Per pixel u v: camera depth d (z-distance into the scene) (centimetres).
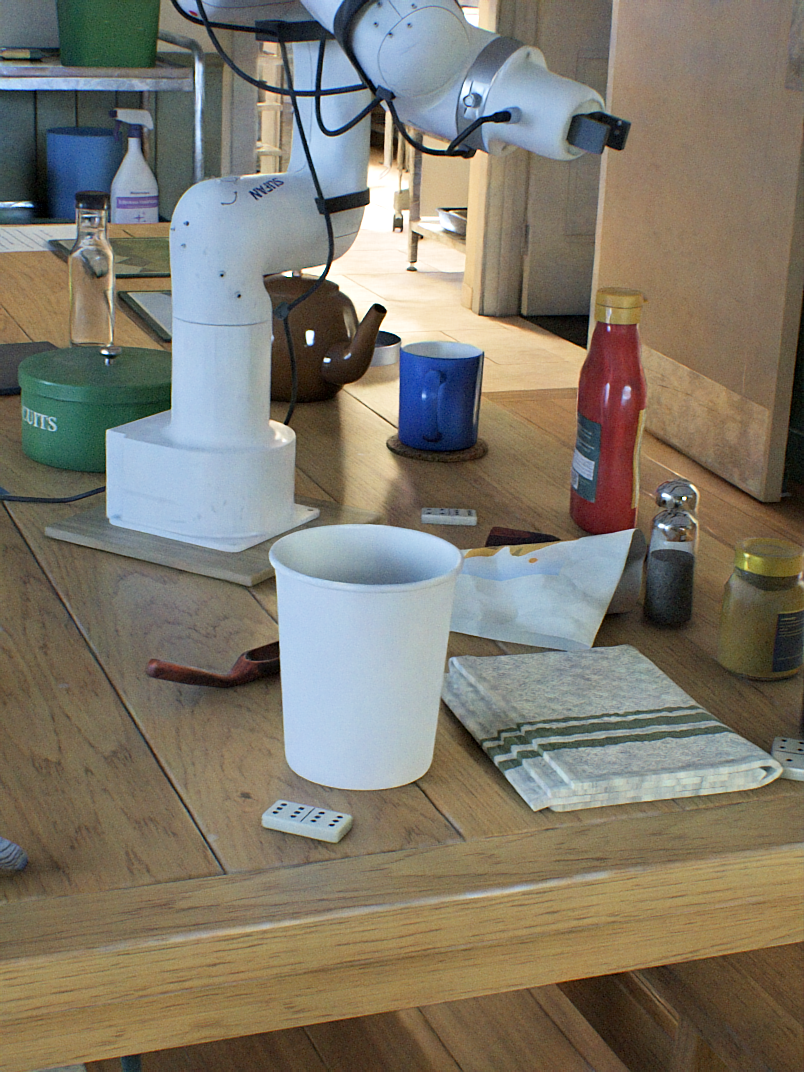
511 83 128.4
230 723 124.5
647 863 108.7
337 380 201.4
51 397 175.1
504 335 604.5
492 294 629.7
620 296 160.6
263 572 150.1
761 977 157.4
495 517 169.2
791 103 418.6
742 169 441.1
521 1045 227.4
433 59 126.8
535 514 170.5
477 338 598.5
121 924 99.7
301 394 203.2
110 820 110.8
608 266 514.1
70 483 173.2
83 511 165.6
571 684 129.1
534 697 126.7
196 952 99.5
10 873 102.7
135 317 241.8
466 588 145.1
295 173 157.7
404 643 112.9
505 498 174.8
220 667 133.5
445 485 177.8
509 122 127.1
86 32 403.9
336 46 154.9
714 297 457.6
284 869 106.2
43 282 260.5
